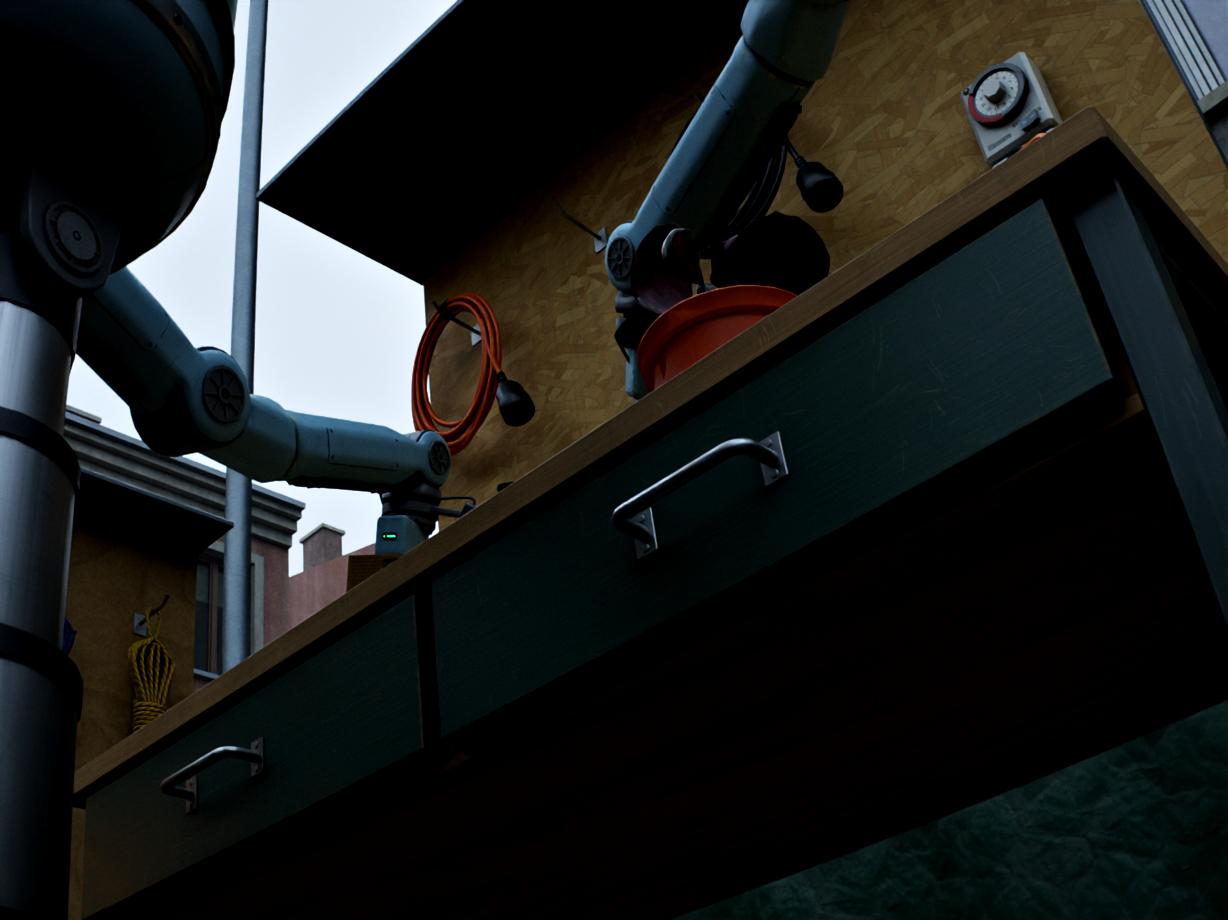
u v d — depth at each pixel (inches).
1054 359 29.32
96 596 95.55
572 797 43.59
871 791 47.06
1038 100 57.58
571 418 75.73
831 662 37.08
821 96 69.82
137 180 33.58
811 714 40.12
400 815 43.20
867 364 33.03
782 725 40.55
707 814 46.77
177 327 52.42
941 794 48.53
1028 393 29.53
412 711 41.13
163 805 49.91
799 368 34.55
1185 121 54.01
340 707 43.81
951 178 62.04
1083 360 28.79
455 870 48.82
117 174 33.32
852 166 66.72
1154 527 32.89
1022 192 31.14
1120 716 44.30
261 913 51.04
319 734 44.17
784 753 42.62
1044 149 30.96
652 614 35.44
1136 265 29.42
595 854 49.10
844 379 33.39
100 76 30.88
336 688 44.29
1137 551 33.89
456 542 41.88
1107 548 33.50
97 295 49.20
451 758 40.41
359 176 86.60
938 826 126.63
